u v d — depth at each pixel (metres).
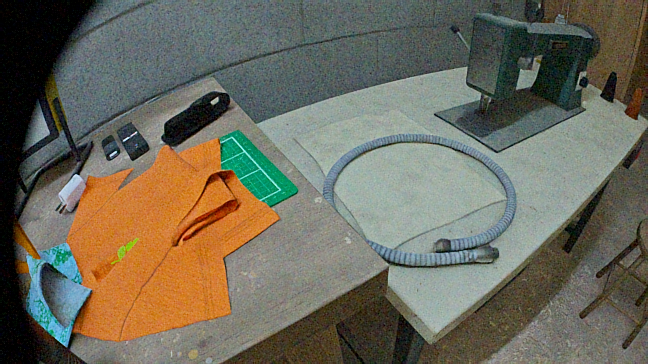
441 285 0.408
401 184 0.536
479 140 0.635
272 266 0.274
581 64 0.707
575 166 0.605
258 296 0.253
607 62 1.012
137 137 0.412
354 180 0.539
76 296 0.202
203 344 0.219
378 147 0.608
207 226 0.295
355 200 0.508
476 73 0.586
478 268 0.426
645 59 1.025
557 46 0.593
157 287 0.247
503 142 0.633
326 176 0.546
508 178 0.535
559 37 0.585
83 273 0.249
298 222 0.310
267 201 0.325
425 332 0.383
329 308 0.261
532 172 0.578
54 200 0.335
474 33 0.536
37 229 0.289
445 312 0.382
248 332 0.231
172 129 0.397
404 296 0.397
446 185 0.536
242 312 0.242
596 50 0.712
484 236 0.442
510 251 0.447
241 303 0.247
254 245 0.289
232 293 0.253
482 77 0.580
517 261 0.434
